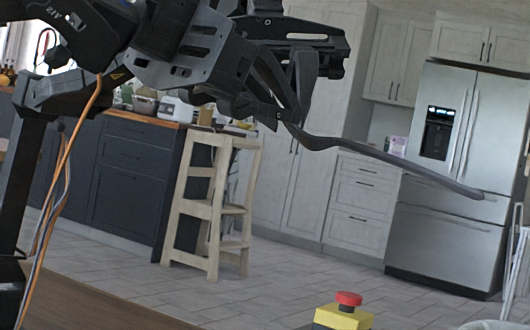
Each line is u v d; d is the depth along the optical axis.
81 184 5.305
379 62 6.782
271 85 0.552
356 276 6.009
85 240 5.271
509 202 5.796
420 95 6.136
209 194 5.317
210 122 5.282
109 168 5.183
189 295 4.372
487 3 6.666
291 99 0.563
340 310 1.109
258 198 6.981
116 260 4.866
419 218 6.112
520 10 6.526
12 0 0.457
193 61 0.495
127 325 3.553
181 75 0.536
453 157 5.936
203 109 5.172
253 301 4.541
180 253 4.934
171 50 0.520
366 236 6.518
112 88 0.926
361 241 6.538
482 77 5.904
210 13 0.502
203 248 5.327
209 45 0.486
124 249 5.198
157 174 4.997
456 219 5.971
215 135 4.838
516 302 6.174
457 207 5.971
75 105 0.952
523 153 5.932
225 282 4.896
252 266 5.594
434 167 6.067
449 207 6.001
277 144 6.909
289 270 5.723
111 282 4.292
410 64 6.649
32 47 9.185
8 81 5.858
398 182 6.394
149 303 4.021
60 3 0.462
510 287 4.257
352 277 5.934
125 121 5.132
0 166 5.693
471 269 5.901
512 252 6.004
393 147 6.488
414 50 6.634
